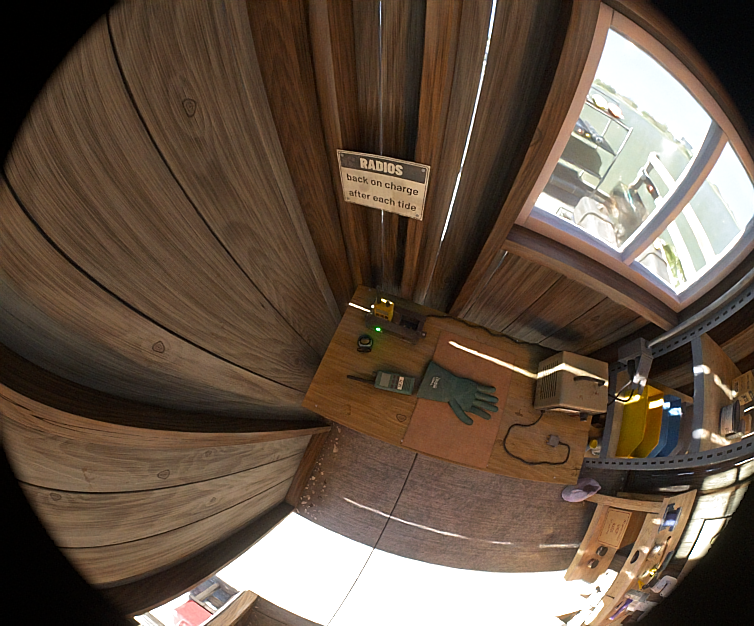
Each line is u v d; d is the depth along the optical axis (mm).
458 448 693
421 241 648
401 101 389
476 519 1184
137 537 180
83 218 129
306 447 1390
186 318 365
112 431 159
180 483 373
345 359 832
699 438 189
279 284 644
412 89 358
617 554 604
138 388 272
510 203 420
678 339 401
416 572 1008
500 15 165
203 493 463
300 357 933
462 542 1108
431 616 772
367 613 806
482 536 1116
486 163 447
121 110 109
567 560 866
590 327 742
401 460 1398
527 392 767
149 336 288
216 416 495
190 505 401
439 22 178
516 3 130
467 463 670
